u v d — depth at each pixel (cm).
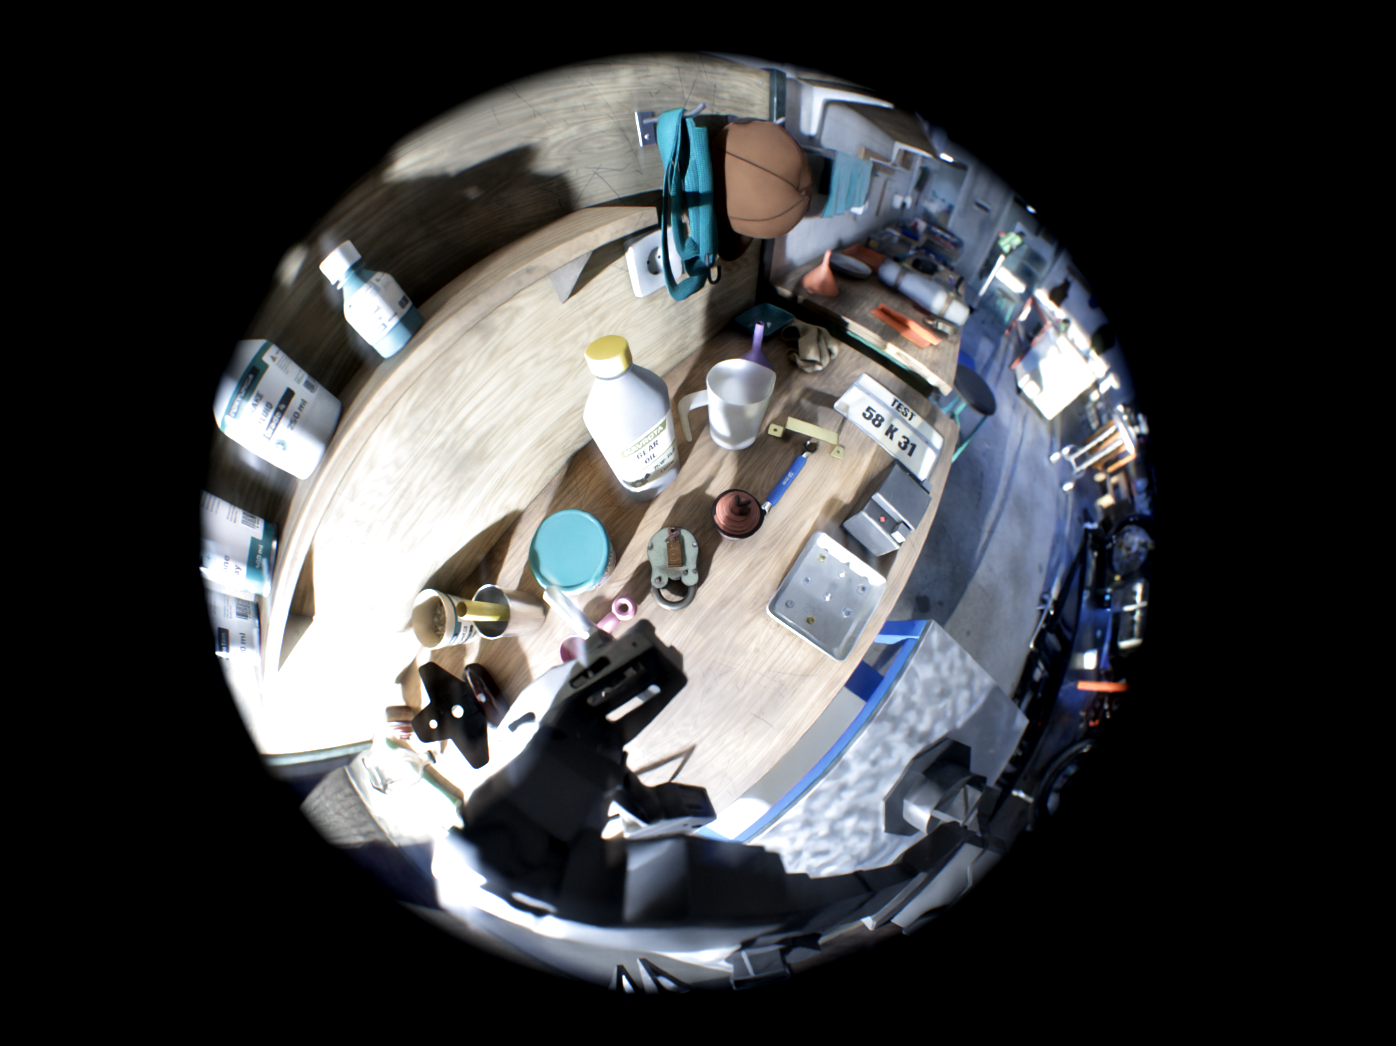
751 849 6.2
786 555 37.3
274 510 9.2
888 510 30.1
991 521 114.5
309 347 7.1
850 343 54.3
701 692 32.8
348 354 10.6
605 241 14.3
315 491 8.7
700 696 32.7
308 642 15.1
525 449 35.0
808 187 19.3
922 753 27.8
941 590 108.3
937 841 6.2
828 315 52.1
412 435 20.5
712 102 9.1
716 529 39.1
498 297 12.4
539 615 35.6
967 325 173.4
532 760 7.8
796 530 38.2
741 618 35.3
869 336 49.1
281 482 9.3
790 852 25.0
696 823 11.5
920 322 49.4
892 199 59.6
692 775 29.2
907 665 34.0
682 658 16.2
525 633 33.7
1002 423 134.0
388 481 20.5
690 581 35.2
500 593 34.2
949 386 42.4
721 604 36.1
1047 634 84.6
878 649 104.7
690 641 35.0
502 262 13.1
